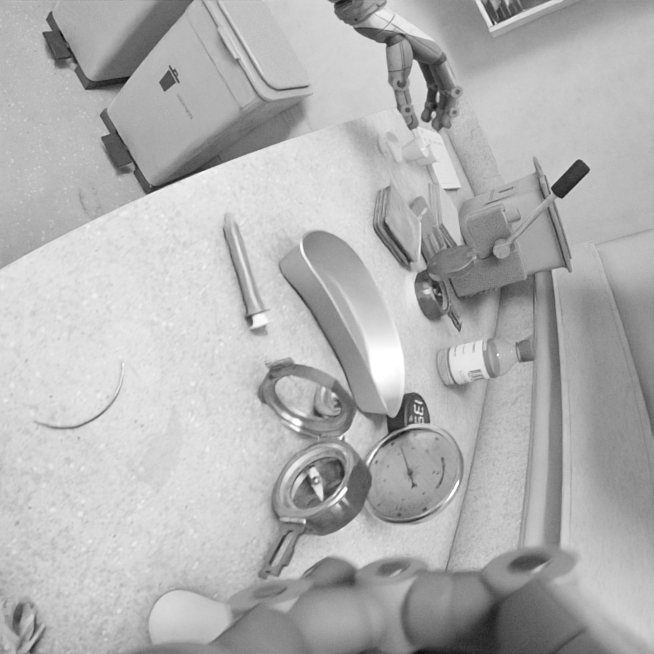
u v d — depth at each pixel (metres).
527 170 1.097
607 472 0.491
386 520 0.360
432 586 0.066
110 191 1.192
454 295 0.731
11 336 0.188
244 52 0.906
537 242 0.857
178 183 0.305
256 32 0.942
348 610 0.067
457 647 0.061
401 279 0.596
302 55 1.156
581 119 0.950
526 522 0.538
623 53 0.803
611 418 0.561
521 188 0.862
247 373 0.324
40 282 0.206
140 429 0.241
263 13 0.993
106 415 0.225
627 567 0.371
